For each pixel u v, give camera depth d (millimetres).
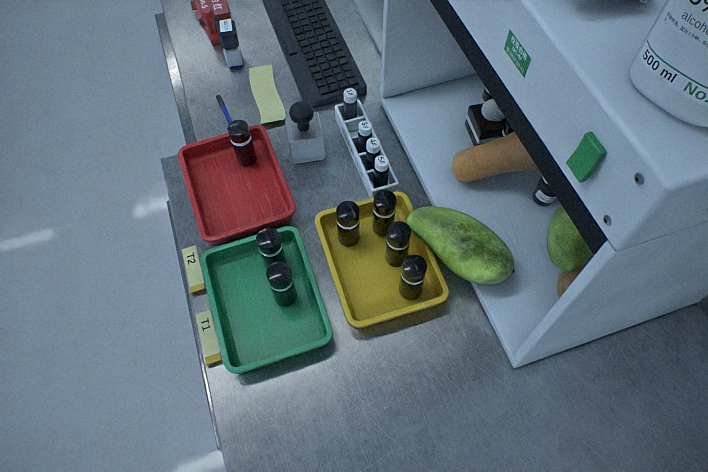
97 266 1681
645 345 659
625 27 384
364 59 1053
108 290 1640
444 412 623
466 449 603
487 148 703
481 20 469
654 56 327
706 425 612
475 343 663
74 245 1719
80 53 2156
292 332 669
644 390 632
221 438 612
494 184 756
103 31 2219
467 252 641
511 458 597
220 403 632
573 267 591
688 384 635
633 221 355
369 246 728
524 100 440
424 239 679
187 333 1568
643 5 395
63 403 1474
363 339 668
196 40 1086
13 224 1762
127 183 1837
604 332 637
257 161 802
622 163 348
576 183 404
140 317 1595
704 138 333
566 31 383
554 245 593
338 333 672
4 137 1945
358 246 728
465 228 654
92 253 1704
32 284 1653
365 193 775
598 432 610
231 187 779
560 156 414
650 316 650
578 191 405
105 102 2023
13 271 1676
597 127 362
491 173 712
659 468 590
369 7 1110
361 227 743
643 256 416
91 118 1985
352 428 616
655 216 346
